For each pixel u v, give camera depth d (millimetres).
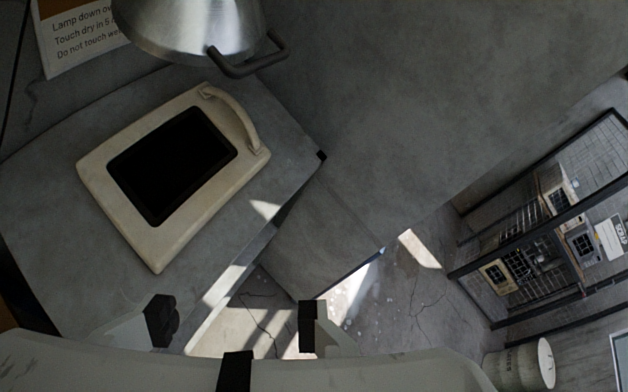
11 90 175
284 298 1493
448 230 2882
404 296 2097
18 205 250
